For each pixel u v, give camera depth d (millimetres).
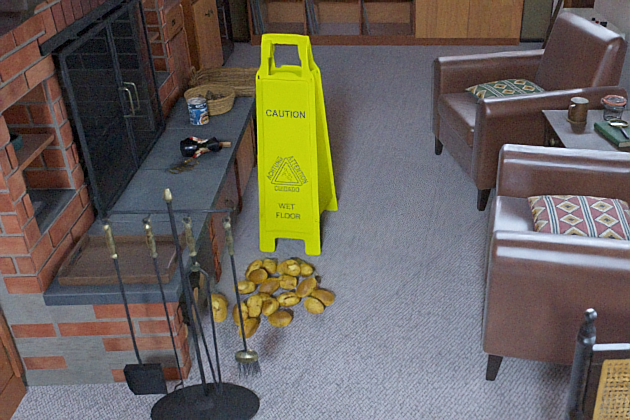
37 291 1997
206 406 2096
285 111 2700
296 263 2697
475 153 3151
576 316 2043
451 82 3573
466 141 3217
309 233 2870
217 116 3280
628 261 1913
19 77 1887
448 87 3582
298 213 2844
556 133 2800
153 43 3261
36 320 2061
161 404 2122
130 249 2217
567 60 3416
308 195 2813
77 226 2240
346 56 5506
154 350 2158
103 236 2243
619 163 2475
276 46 5716
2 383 2033
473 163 3197
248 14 5569
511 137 3094
